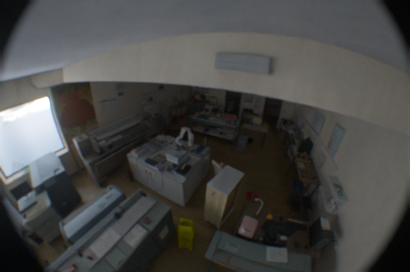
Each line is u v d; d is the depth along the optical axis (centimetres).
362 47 34.4
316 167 303.8
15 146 163.5
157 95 641.4
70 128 302.3
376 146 114.7
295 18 35.5
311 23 35.1
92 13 31.9
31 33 25.3
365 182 120.0
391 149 85.6
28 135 198.2
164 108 714.7
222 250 149.1
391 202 64.2
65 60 124.0
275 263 121.6
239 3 34.0
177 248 205.6
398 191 59.6
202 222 264.9
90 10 29.4
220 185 214.8
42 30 28.1
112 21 44.3
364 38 27.0
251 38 66.6
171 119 796.3
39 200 139.0
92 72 149.9
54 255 112.8
